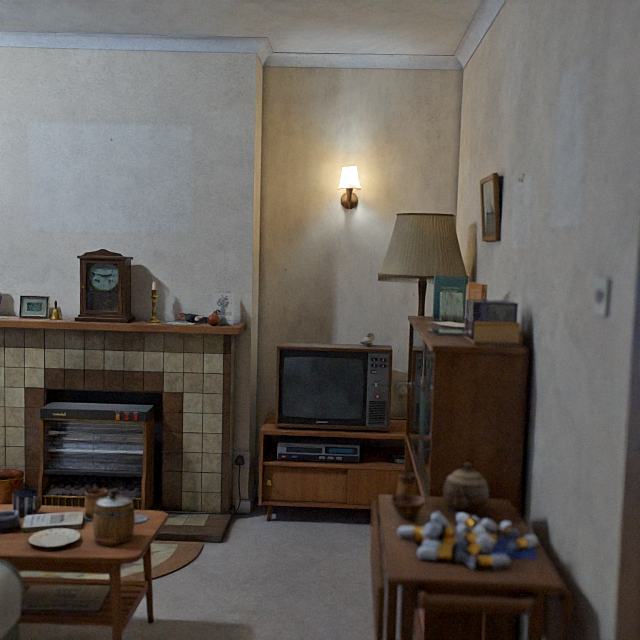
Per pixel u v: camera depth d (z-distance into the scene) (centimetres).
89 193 418.0
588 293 191.8
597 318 184.2
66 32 404.3
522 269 266.3
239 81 409.4
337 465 411.6
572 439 201.6
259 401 455.5
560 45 226.8
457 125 436.4
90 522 289.9
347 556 375.1
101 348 412.0
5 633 202.0
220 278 419.5
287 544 388.0
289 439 422.1
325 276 447.1
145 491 399.9
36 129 415.9
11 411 417.1
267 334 451.6
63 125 415.2
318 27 380.2
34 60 412.6
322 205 443.4
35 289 424.0
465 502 222.7
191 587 337.2
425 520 222.0
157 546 378.8
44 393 416.0
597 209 187.0
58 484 406.8
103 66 411.5
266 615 313.6
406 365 450.1
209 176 414.6
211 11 359.5
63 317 424.9
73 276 422.5
